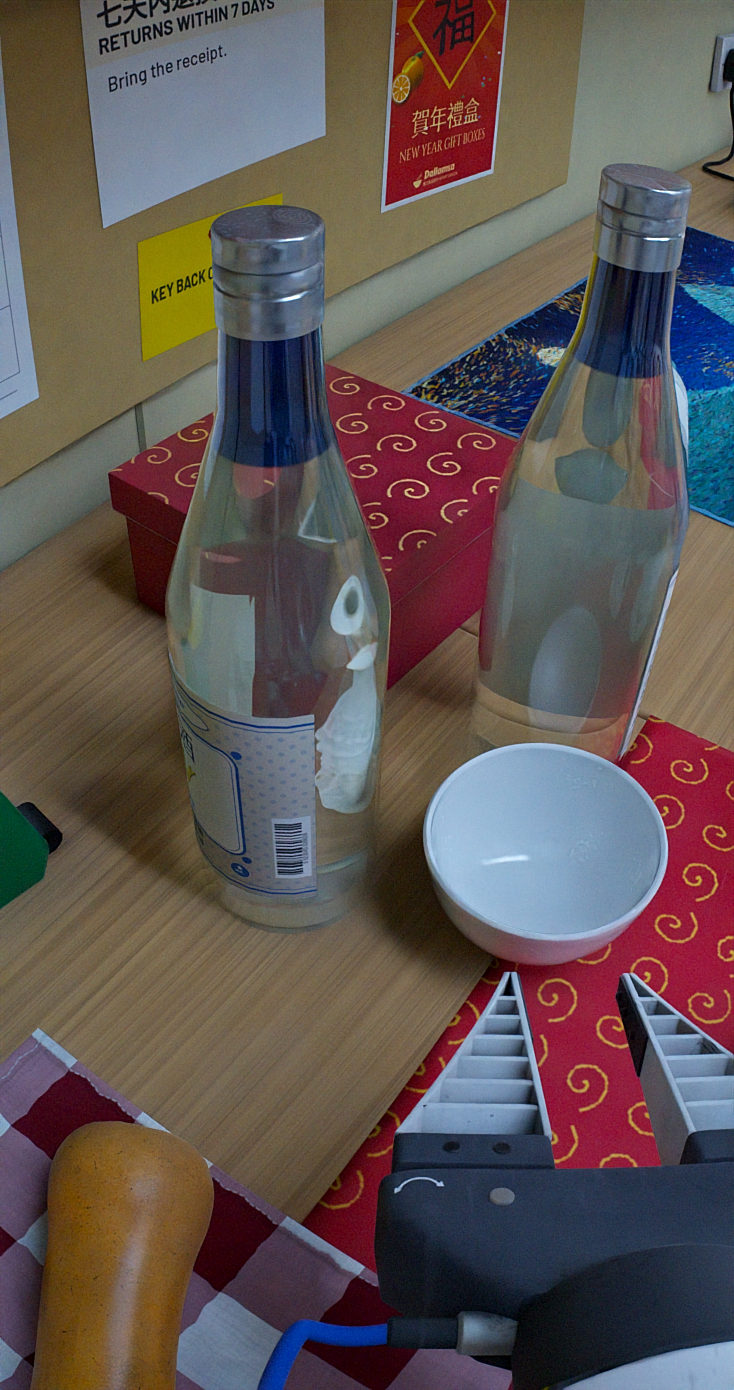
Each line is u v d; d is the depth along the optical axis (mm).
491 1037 302
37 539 636
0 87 432
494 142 824
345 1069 405
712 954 441
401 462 542
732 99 1226
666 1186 221
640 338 338
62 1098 389
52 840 465
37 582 609
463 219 846
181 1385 307
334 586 327
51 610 591
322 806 388
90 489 655
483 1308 198
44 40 436
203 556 324
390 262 789
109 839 482
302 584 321
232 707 349
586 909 445
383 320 844
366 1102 394
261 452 300
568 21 820
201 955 440
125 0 459
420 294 872
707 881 469
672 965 438
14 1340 314
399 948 445
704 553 641
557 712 439
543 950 391
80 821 488
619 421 354
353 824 410
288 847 401
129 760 516
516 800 464
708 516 669
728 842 485
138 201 549
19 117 452
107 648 570
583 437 361
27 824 435
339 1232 355
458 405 753
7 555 620
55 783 504
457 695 551
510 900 453
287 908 433
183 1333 322
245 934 449
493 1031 315
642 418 354
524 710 446
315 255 265
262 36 552
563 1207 215
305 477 306
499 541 410
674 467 372
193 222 595
